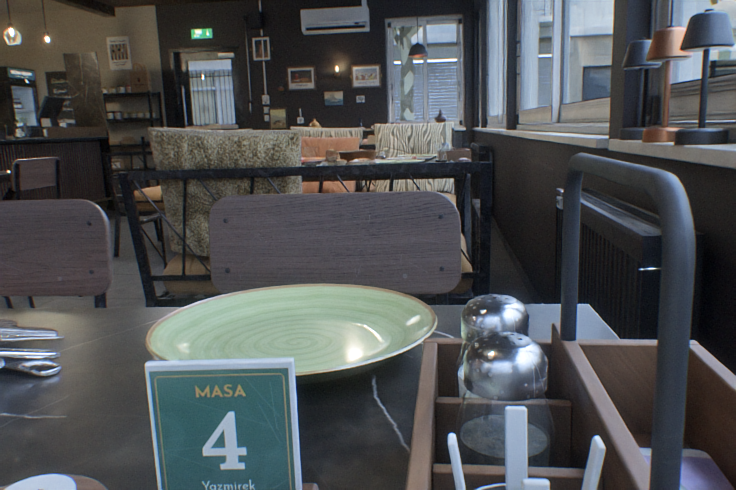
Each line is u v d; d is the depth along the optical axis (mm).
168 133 2023
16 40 8928
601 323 548
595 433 231
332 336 518
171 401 250
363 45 8430
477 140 7833
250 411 250
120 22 8720
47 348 534
